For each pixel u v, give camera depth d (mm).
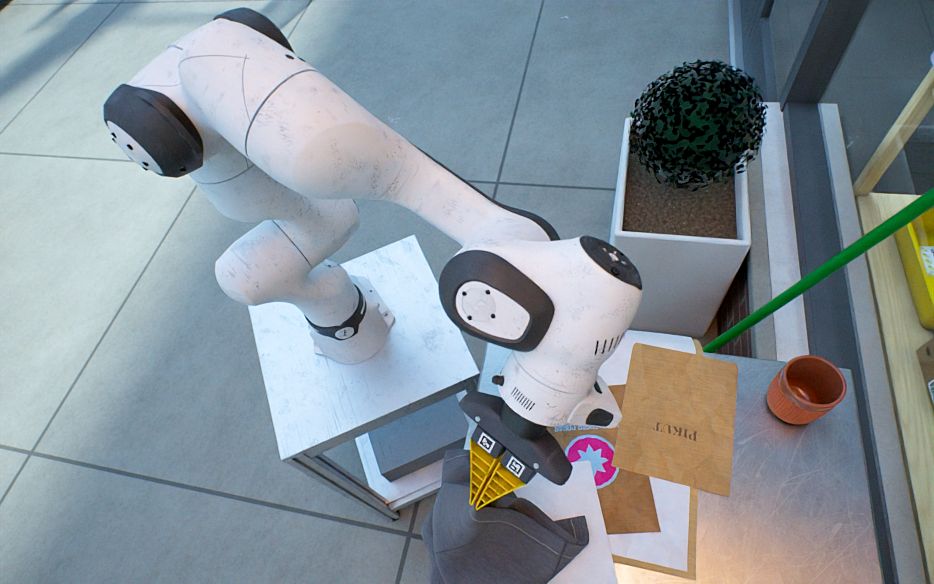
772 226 1588
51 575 1778
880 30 2625
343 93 511
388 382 1106
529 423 549
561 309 473
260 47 485
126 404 2086
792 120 1736
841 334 1341
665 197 1619
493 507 673
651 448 791
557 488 777
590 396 538
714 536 724
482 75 2859
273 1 3564
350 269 1275
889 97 2390
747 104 1302
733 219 1544
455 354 1119
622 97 2623
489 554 717
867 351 1355
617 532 738
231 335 2192
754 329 1410
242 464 1894
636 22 2919
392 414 1082
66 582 1760
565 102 2659
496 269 471
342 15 3358
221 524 1792
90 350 2248
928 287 1548
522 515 722
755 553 707
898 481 1194
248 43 483
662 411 818
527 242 499
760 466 762
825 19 1541
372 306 1105
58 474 1968
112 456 1977
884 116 2336
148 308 2325
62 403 2128
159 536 1799
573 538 715
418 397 1080
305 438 1066
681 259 1547
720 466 766
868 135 2293
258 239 837
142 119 523
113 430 2034
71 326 2330
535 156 2493
